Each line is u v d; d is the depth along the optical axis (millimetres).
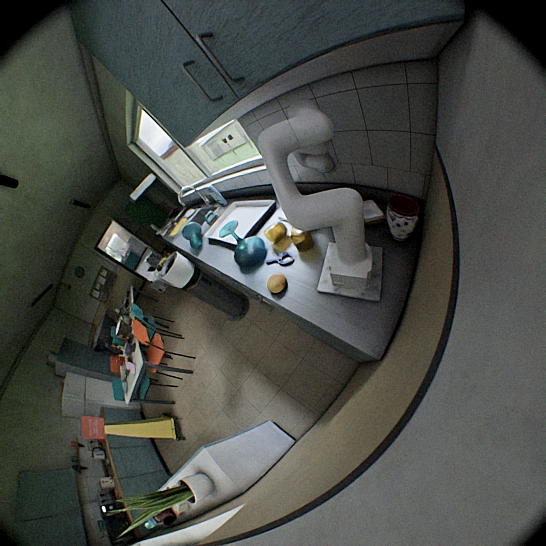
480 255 50
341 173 517
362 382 431
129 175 1845
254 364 1461
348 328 416
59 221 928
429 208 276
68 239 1559
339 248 376
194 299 2356
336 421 352
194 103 179
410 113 127
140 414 1807
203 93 131
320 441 307
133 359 1279
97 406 1227
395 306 367
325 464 141
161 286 2956
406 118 149
